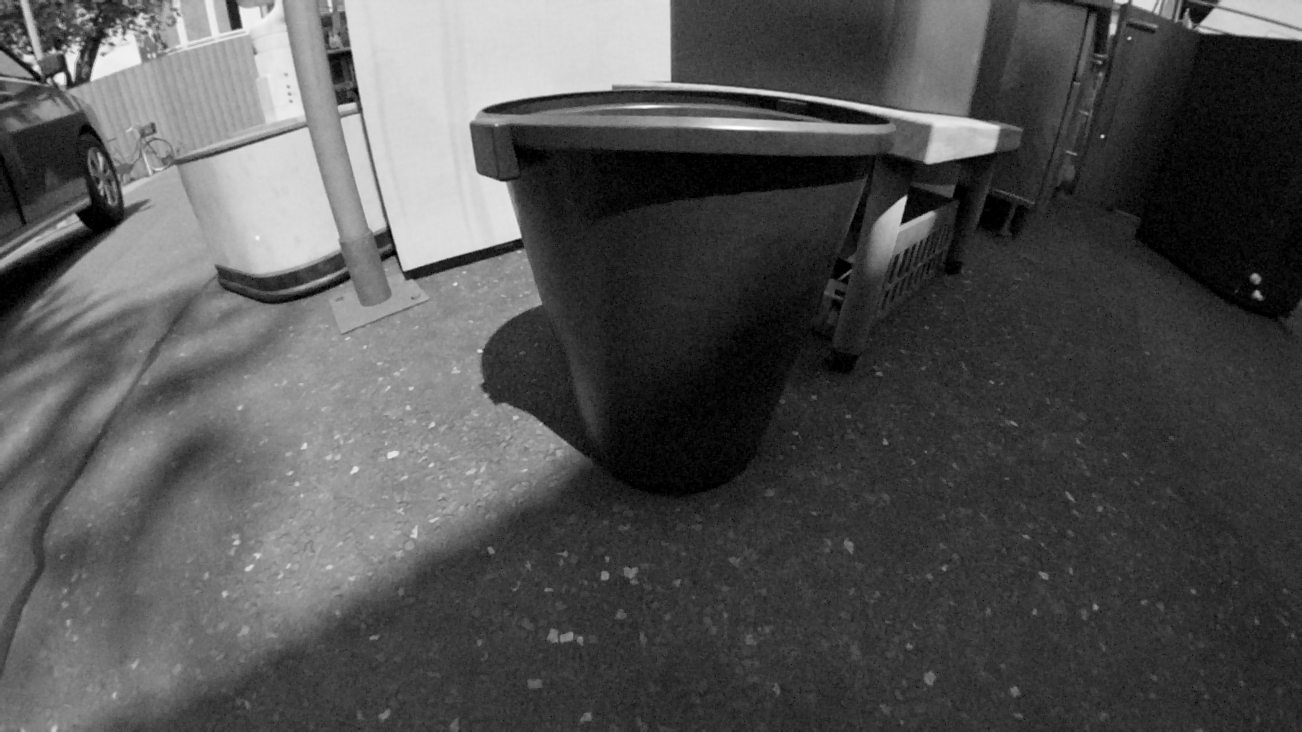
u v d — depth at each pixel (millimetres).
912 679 251
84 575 248
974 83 461
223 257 686
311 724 213
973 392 497
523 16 598
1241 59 633
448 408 471
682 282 226
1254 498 315
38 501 296
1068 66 698
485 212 733
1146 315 706
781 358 295
